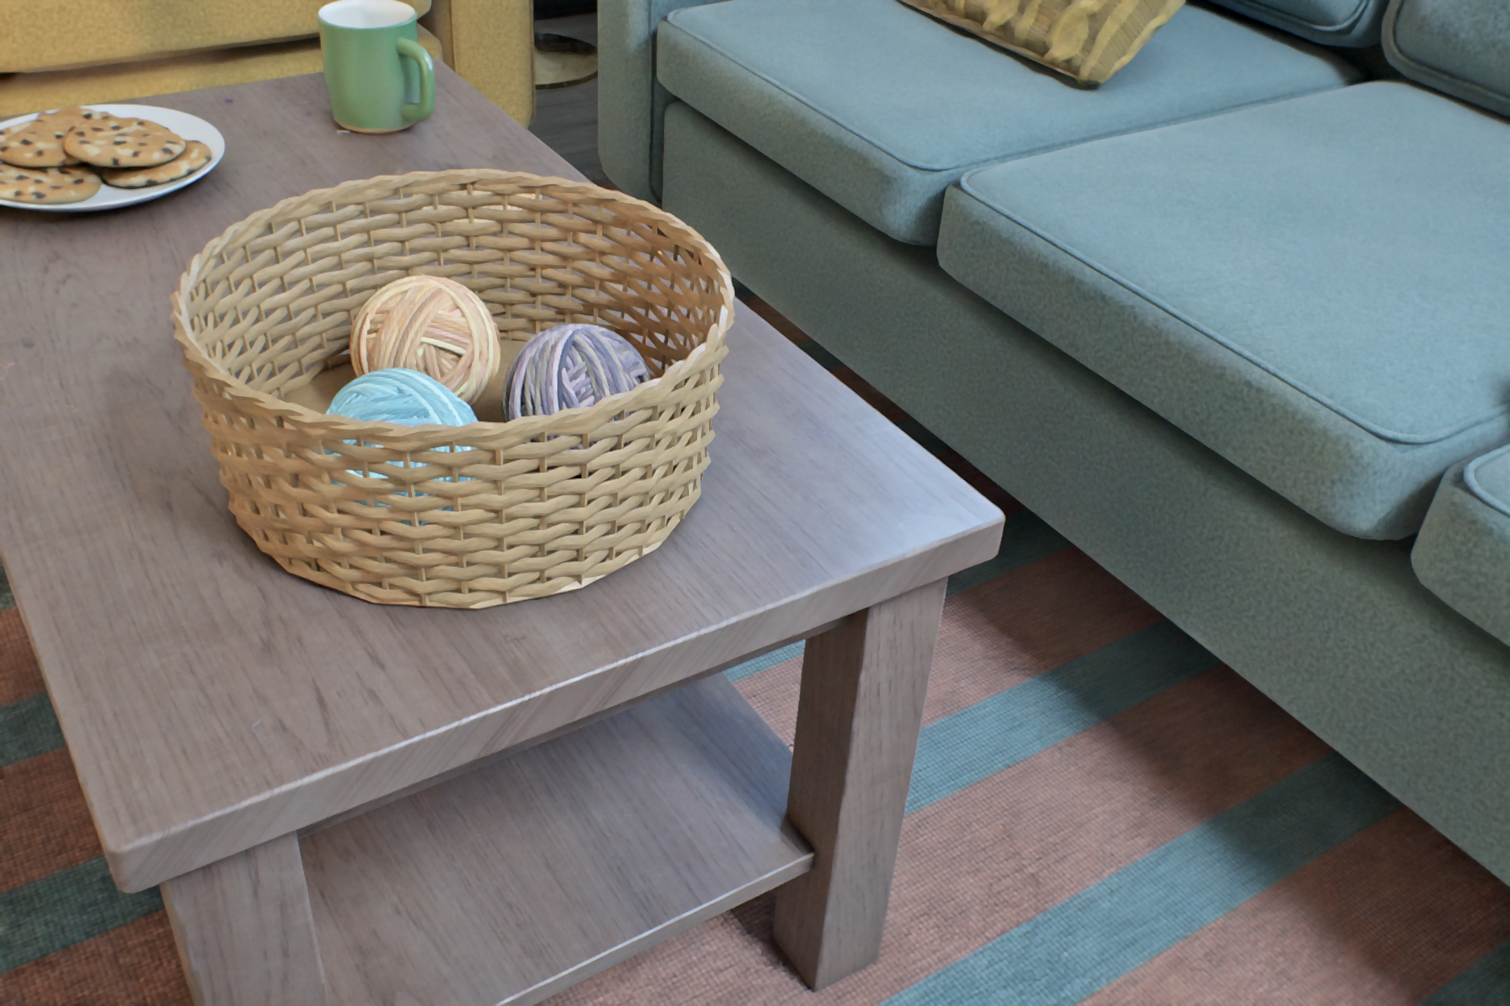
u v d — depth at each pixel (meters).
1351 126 1.381
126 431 0.840
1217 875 1.171
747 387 0.922
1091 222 1.184
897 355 1.443
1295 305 1.066
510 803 1.004
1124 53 1.427
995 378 1.322
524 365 0.785
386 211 0.877
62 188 1.051
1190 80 1.484
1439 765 1.022
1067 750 1.276
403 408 0.729
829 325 1.533
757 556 0.780
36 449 0.820
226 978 0.700
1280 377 1.020
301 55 1.760
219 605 0.721
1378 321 1.043
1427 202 1.226
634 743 1.058
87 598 0.719
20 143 1.082
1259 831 1.212
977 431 1.367
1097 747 1.282
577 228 0.890
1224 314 1.071
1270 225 1.178
